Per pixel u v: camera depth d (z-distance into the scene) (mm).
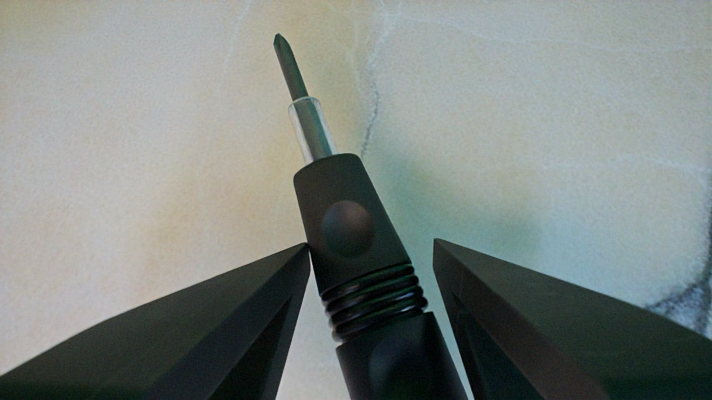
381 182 171
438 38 194
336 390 145
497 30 195
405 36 195
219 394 83
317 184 116
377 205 114
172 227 167
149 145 180
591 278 156
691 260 157
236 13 203
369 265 104
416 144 176
